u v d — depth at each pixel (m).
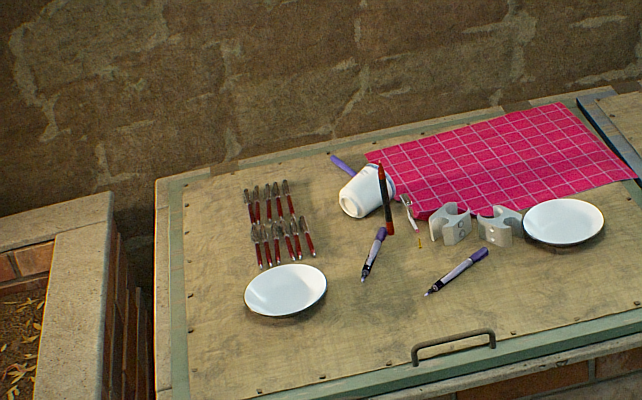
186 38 2.039
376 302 1.644
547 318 1.569
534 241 1.735
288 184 1.950
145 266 2.327
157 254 1.876
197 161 2.205
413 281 1.677
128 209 2.235
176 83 2.084
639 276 1.627
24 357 1.859
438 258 1.722
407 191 1.902
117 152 2.142
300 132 2.246
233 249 1.804
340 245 1.783
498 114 2.119
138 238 2.291
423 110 2.275
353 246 1.775
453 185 1.901
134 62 2.033
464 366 1.512
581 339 1.537
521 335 1.543
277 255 1.760
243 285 1.713
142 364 2.063
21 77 1.990
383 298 1.650
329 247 1.780
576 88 2.338
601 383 1.626
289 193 1.918
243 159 2.127
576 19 2.234
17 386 1.794
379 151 2.032
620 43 2.295
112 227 2.082
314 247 1.775
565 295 1.610
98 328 1.707
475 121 2.096
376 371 1.513
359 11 2.105
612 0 2.221
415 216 1.793
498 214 1.766
